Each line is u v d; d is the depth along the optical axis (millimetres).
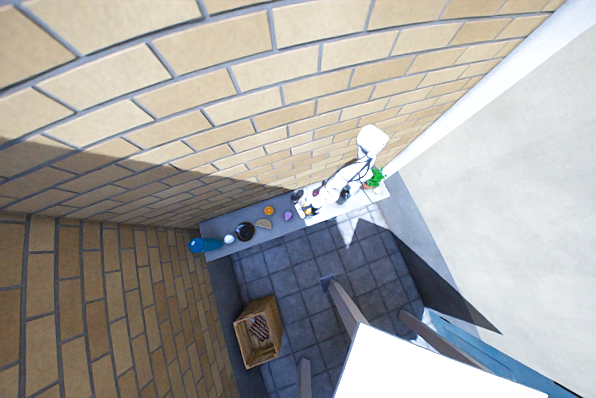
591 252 479
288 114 492
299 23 279
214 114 401
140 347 645
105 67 233
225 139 498
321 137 684
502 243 776
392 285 1703
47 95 231
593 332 512
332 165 1041
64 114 265
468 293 1072
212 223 1190
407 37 369
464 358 910
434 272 1355
